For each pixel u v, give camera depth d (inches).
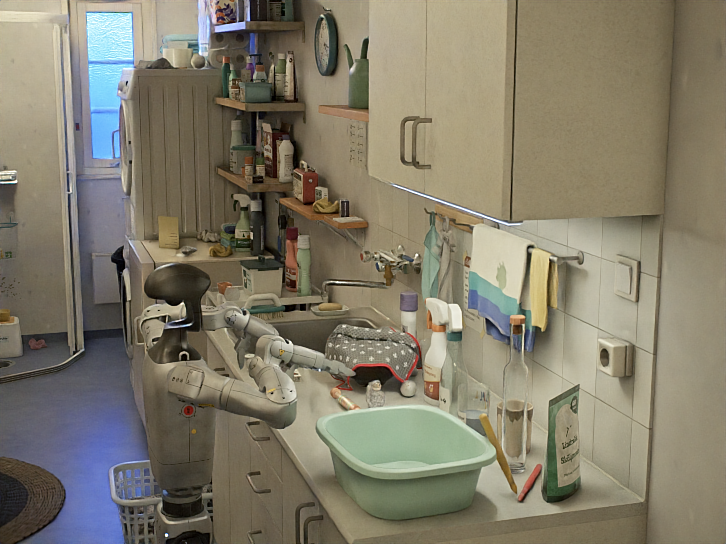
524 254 96.89
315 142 176.80
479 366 115.67
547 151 77.41
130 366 234.99
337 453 83.64
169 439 91.35
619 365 85.47
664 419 82.58
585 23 76.46
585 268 92.40
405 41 94.49
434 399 108.27
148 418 94.54
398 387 114.66
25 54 257.47
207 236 206.50
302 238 169.62
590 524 84.25
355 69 133.37
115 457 193.55
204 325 104.04
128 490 178.86
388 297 143.94
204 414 91.93
